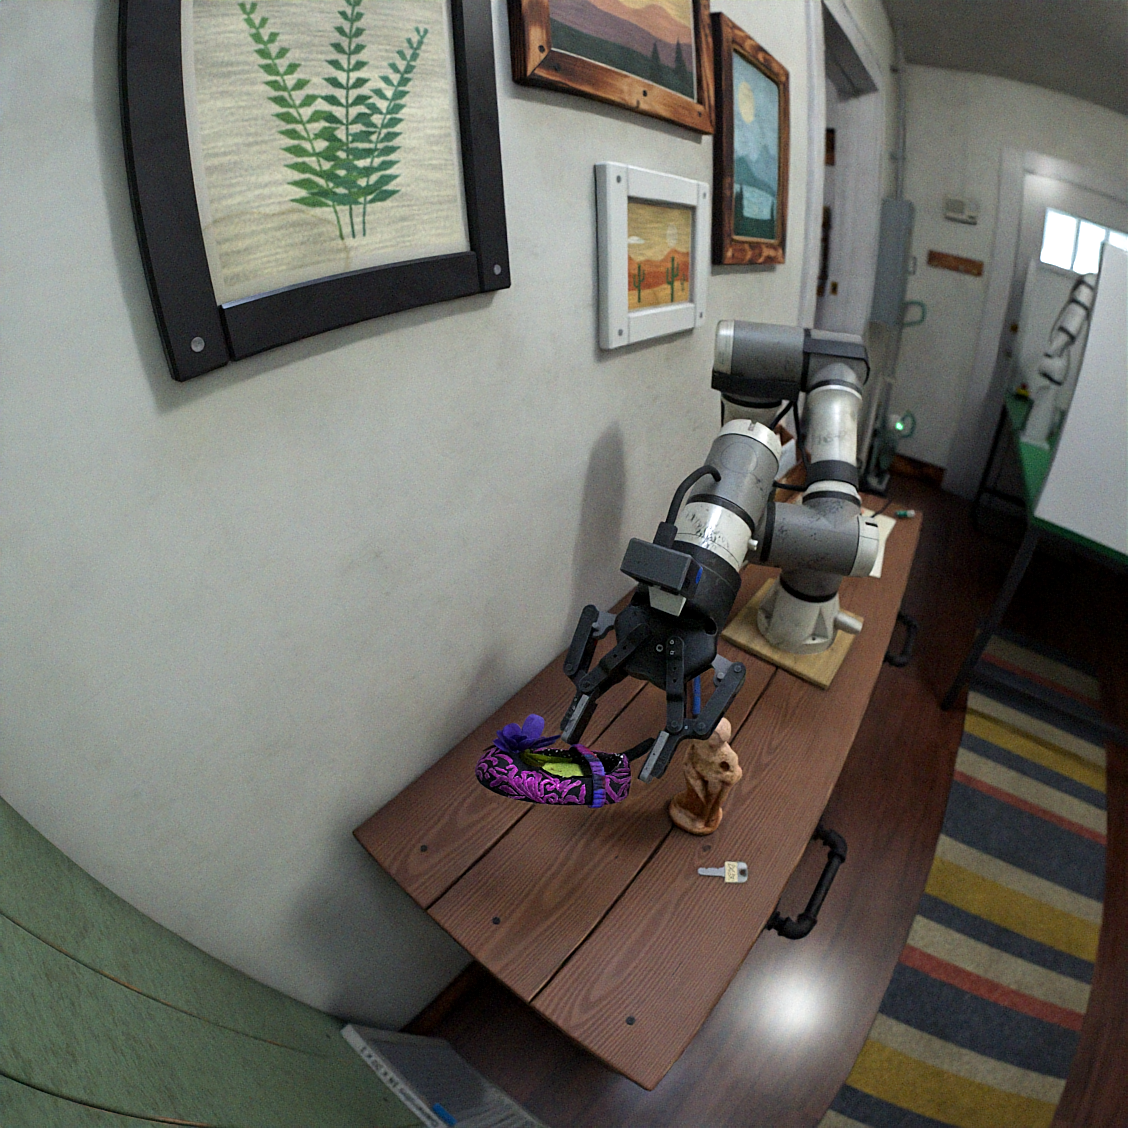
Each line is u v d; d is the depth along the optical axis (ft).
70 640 0.820
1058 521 3.370
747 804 1.763
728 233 2.282
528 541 2.007
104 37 0.392
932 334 8.147
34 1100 0.192
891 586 2.736
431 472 1.520
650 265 1.942
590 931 1.436
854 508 1.521
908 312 8.259
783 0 2.003
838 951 3.196
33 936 0.503
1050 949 2.592
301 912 1.630
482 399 1.573
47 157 0.455
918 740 4.753
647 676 1.240
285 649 1.307
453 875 1.600
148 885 1.078
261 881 1.437
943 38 4.072
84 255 0.610
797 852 1.578
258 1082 0.827
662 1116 2.360
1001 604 4.102
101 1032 0.478
